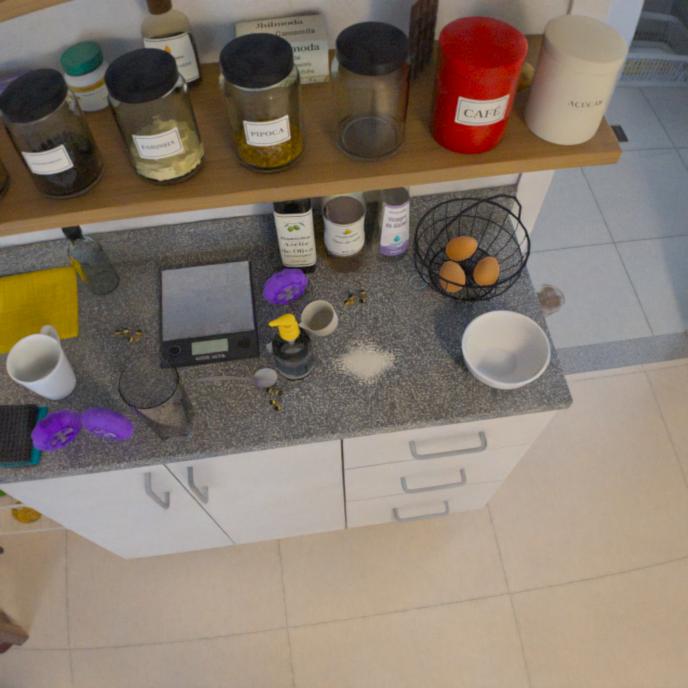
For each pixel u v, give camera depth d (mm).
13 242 1125
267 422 1038
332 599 1751
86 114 816
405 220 1093
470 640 1696
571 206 2395
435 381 1070
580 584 1759
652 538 1814
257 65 648
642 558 1787
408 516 1711
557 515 1852
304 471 1219
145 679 1649
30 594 1751
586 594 1745
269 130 698
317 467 1208
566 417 1996
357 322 1125
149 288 1164
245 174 761
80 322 1131
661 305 2186
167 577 1781
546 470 1916
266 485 1265
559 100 726
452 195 1170
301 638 1704
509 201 1194
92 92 791
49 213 737
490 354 1086
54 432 964
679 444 1948
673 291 2213
